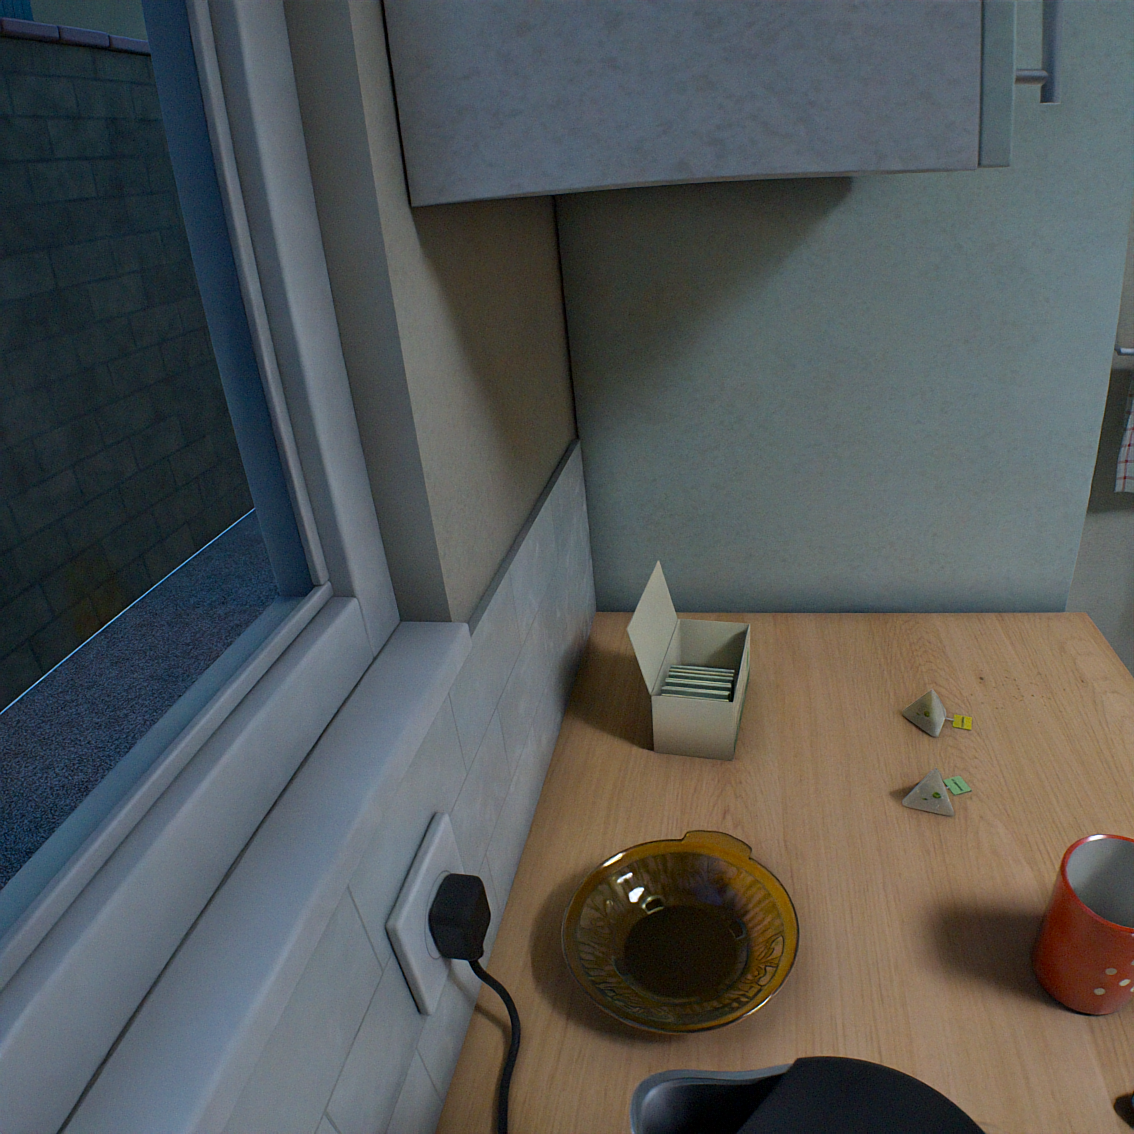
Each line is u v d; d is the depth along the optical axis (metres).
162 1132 0.205
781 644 0.856
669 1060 0.444
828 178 0.702
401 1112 0.367
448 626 0.481
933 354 0.761
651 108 0.367
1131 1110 0.364
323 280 0.390
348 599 0.433
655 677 0.704
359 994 0.332
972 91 0.334
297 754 0.368
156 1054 0.230
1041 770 0.629
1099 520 1.550
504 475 0.603
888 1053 0.428
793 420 0.823
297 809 0.341
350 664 0.425
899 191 0.694
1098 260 0.683
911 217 0.703
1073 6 0.582
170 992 0.253
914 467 0.821
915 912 0.520
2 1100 0.185
